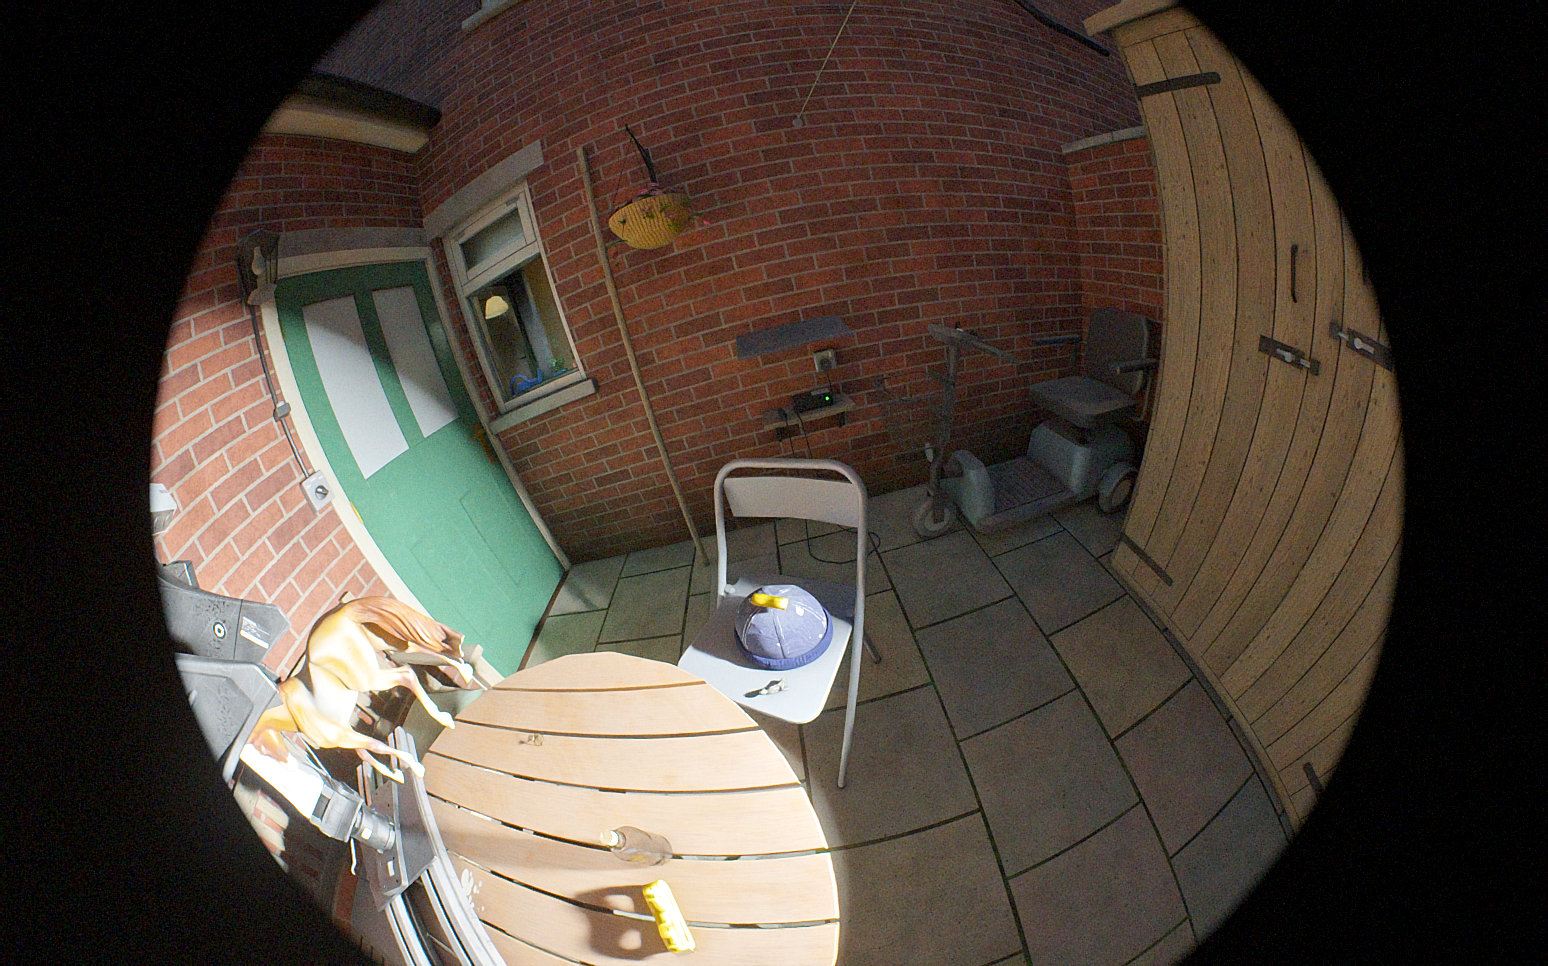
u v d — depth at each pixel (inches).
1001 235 51.60
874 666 44.14
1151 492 33.29
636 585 69.76
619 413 64.43
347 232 21.04
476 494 55.34
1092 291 53.48
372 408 32.79
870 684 41.96
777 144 43.34
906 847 23.27
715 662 30.45
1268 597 13.58
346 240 21.41
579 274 51.06
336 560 23.46
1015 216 49.40
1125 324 42.27
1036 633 39.92
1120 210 36.22
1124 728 23.69
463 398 54.21
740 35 30.73
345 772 12.68
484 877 6.97
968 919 14.24
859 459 73.31
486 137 33.13
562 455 67.30
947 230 51.60
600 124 37.55
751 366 62.54
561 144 38.11
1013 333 61.57
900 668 42.77
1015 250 52.97
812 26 29.98
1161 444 30.25
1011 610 44.56
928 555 58.98
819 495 32.80
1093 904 9.35
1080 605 40.37
